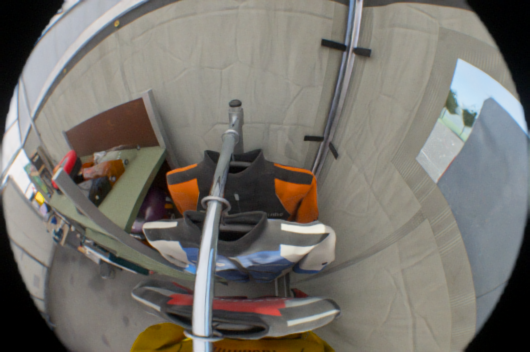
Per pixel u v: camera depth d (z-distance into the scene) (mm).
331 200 592
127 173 412
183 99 466
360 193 407
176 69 377
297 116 546
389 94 244
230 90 460
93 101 348
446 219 119
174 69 375
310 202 527
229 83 441
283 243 294
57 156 472
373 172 348
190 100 472
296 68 413
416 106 176
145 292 185
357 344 224
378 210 326
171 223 286
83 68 204
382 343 135
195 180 415
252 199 481
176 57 345
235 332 188
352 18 242
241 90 462
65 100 242
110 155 486
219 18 271
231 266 467
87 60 190
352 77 373
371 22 203
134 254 523
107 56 237
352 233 443
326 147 605
